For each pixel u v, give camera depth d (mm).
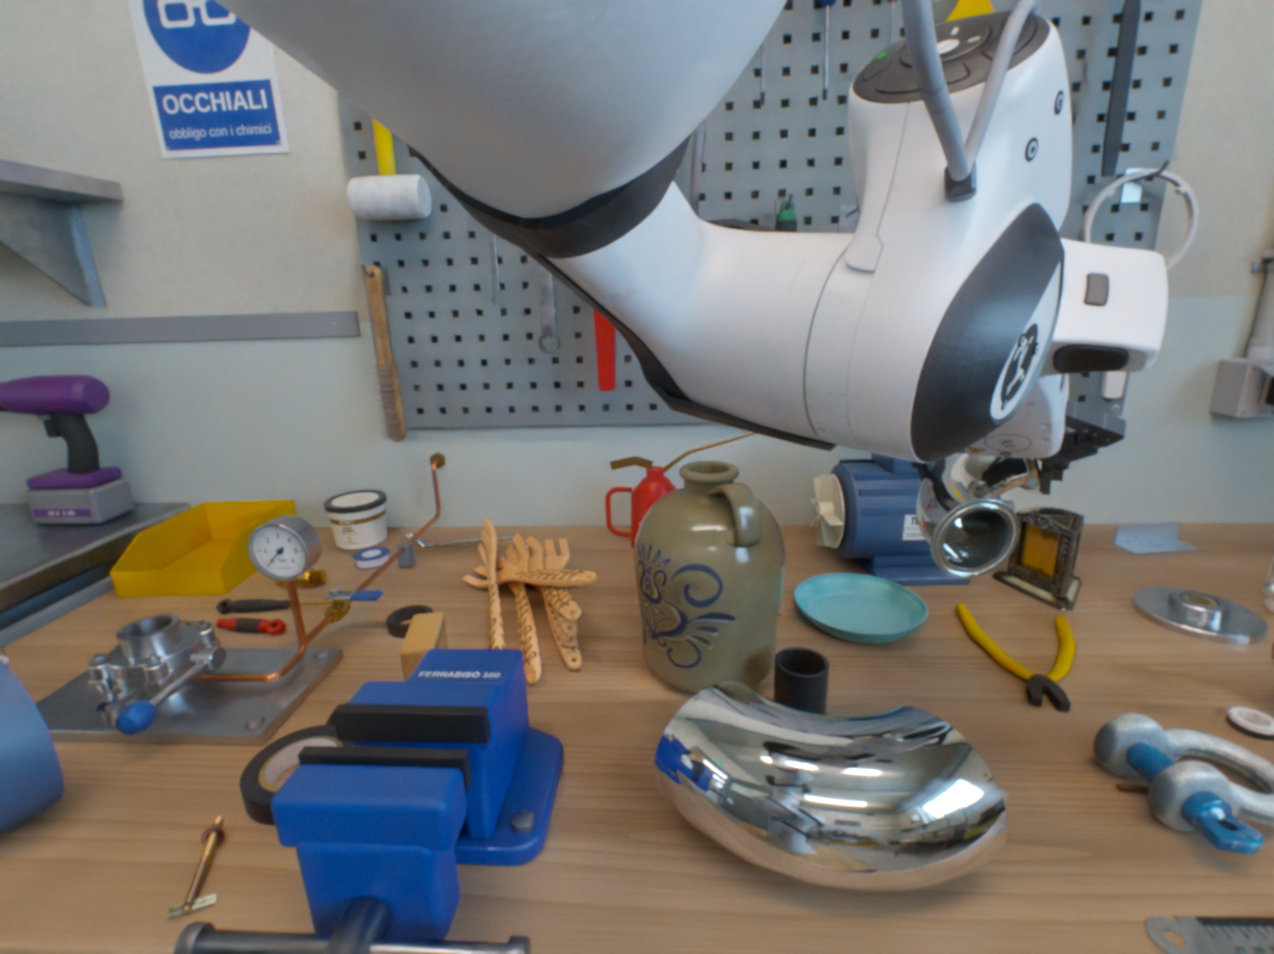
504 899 400
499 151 109
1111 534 940
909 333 226
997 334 222
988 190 227
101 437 1063
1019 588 776
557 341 903
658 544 564
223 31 870
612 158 109
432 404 988
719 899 396
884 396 237
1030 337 241
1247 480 952
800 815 365
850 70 819
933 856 357
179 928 388
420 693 411
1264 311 867
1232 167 836
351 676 645
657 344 291
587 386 962
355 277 957
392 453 1035
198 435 1050
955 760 377
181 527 957
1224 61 803
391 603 798
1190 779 418
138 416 1047
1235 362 880
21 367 1037
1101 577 806
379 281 905
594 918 386
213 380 1020
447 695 408
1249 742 514
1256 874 401
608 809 468
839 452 983
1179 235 864
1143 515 978
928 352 223
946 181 220
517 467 1027
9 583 789
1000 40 215
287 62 879
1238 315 887
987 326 221
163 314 994
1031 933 369
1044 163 241
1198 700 567
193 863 434
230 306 983
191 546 977
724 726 409
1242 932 365
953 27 244
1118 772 476
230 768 522
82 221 959
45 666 681
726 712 418
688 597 550
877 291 234
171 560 934
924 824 357
